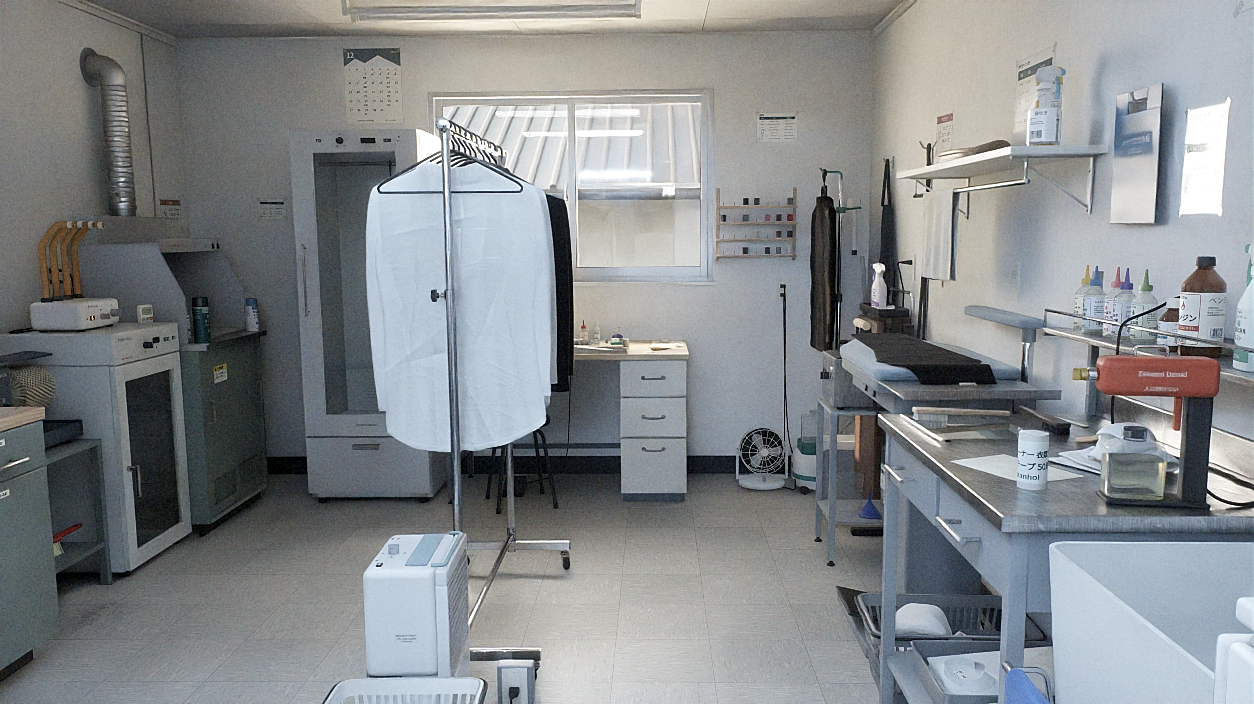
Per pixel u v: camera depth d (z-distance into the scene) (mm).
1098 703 1441
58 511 3872
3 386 3476
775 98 5238
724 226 5336
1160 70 2265
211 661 3150
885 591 2598
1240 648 882
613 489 5193
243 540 4387
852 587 3747
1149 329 1984
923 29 4240
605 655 3162
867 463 4447
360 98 5295
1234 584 1607
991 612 3386
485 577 3885
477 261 2903
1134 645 1315
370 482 4917
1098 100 2577
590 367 5461
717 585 3777
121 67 4503
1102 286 2492
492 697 2885
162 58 5137
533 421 2970
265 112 5320
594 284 5385
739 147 5277
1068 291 2763
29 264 4043
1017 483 1842
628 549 4212
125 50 4782
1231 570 1605
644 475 4885
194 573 3968
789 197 5252
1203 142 2087
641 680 2985
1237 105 1970
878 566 3978
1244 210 1946
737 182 5303
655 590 3729
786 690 2914
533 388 2959
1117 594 1613
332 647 3245
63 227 3818
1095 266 2595
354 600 3656
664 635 3314
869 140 5254
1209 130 2065
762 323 5402
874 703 2832
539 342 2954
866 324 3910
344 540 4371
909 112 4473
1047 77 2565
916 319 4361
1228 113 1999
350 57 5267
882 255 4887
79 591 3784
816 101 5234
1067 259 2769
